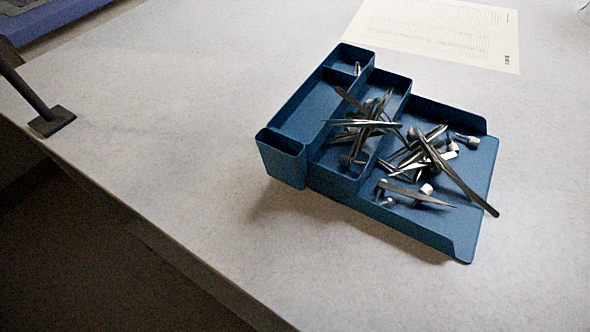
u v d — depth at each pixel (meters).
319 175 0.486
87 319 1.143
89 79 0.738
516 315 0.400
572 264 0.440
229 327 1.118
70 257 1.295
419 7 0.936
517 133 0.602
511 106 0.651
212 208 0.509
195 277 1.015
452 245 0.429
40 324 1.136
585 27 0.846
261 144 0.454
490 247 0.458
